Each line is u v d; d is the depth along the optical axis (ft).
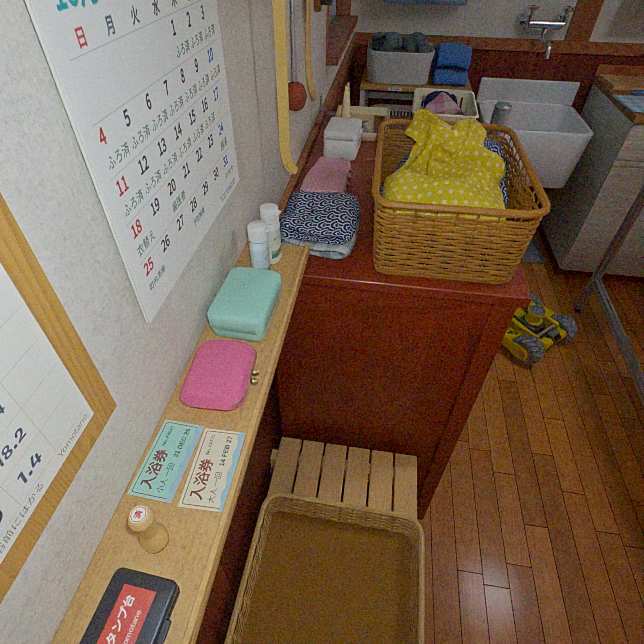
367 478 3.523
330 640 2.730
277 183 2.967
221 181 1.832
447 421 3.392
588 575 4.280
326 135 3.528
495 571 4.301
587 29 6.592
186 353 1.750
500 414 5.620
